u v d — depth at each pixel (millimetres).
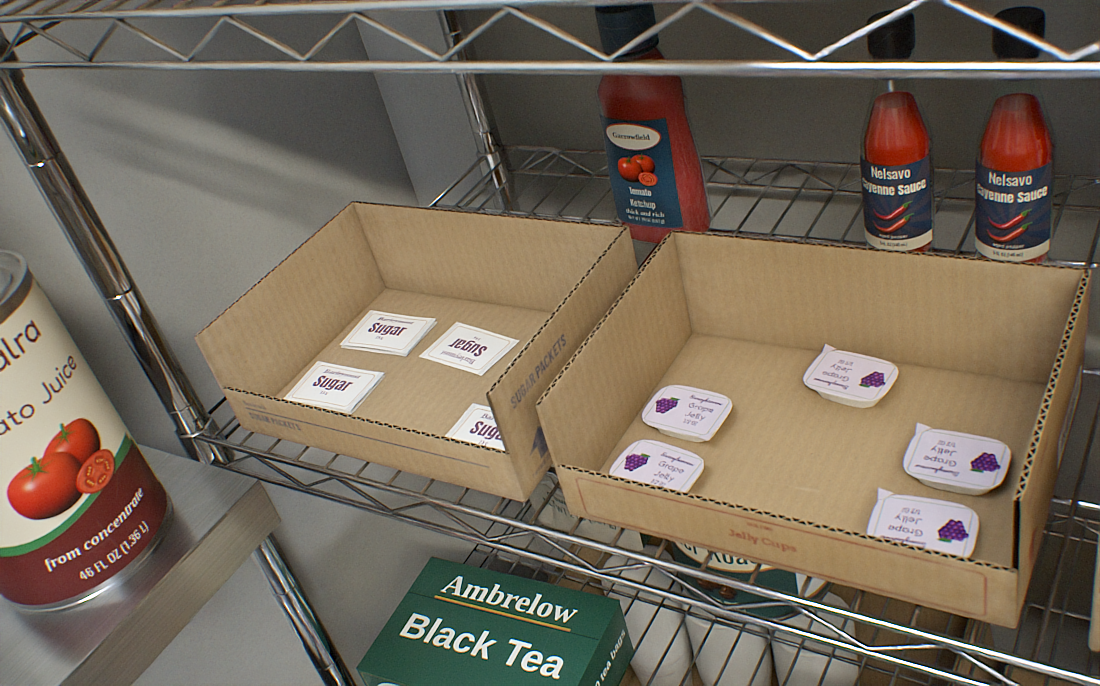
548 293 791
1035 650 496
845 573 541
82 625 597
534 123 1070
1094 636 482
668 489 576
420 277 855
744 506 553
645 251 1101
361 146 1139
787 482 609
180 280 965
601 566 1320
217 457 808
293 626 922
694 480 610
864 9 832
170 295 958
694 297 720
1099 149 808
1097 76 319
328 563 1184
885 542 514
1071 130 809
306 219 1086
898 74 350
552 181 1106
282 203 1055
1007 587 490
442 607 988
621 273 714
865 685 1280
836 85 882
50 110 838
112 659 591
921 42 825
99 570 605
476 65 437
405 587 1309
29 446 556
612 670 947
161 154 930
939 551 502
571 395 611
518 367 623
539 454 656
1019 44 630
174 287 961
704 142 982
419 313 844
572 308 666
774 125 935
